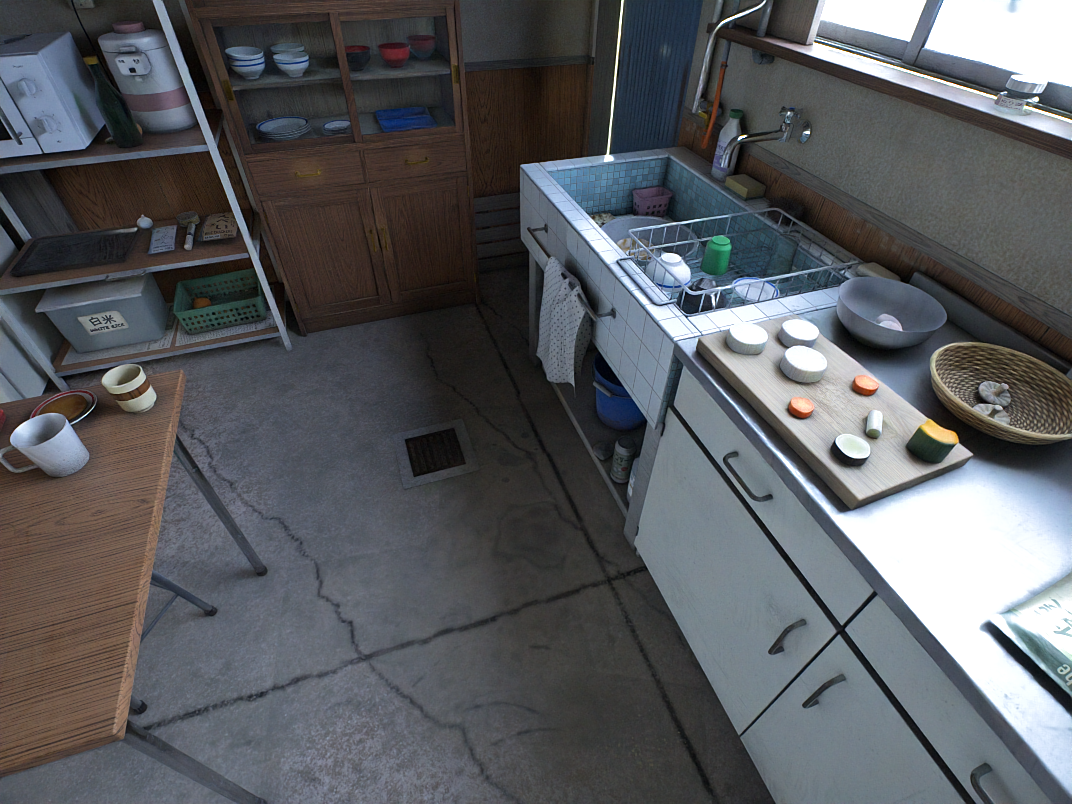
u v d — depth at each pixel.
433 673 1.352
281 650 1.387
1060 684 0.582
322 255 2.159
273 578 1.532
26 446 0.889
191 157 2.119
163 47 1.670
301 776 1.189
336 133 1.962
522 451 1.893
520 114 2.435
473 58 2.222
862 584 0.745
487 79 2.295
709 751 1.234
